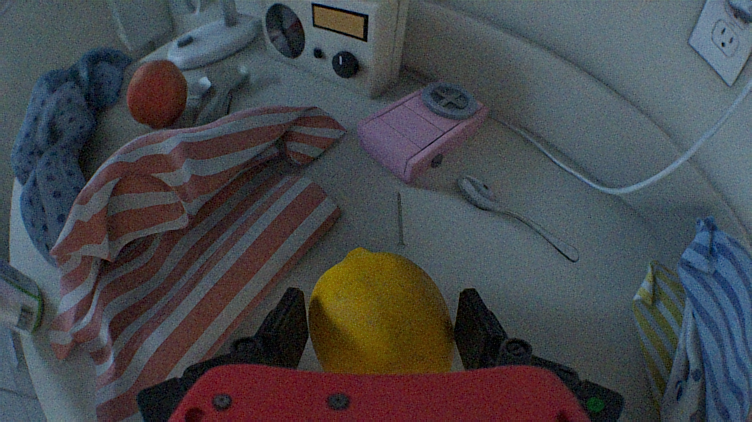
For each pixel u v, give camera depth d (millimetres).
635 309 175
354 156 254
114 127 265
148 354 114
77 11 637
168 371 116
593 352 159
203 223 191
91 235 108
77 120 202
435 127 238
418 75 344
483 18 257
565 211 237
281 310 105
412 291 121
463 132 249
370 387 55
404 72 339
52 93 175
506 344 86
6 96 415
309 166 244
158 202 159
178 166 161
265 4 274
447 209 229
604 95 206
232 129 191
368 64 264
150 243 172
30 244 150
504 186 248
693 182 167
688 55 119
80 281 123
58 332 106
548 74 237
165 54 380
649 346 151
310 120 260
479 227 221
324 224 196
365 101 302
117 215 134
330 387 54
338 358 108
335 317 115
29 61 491
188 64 330
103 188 117
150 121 229
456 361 161
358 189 233
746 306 69
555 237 215
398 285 121
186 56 324
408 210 225
